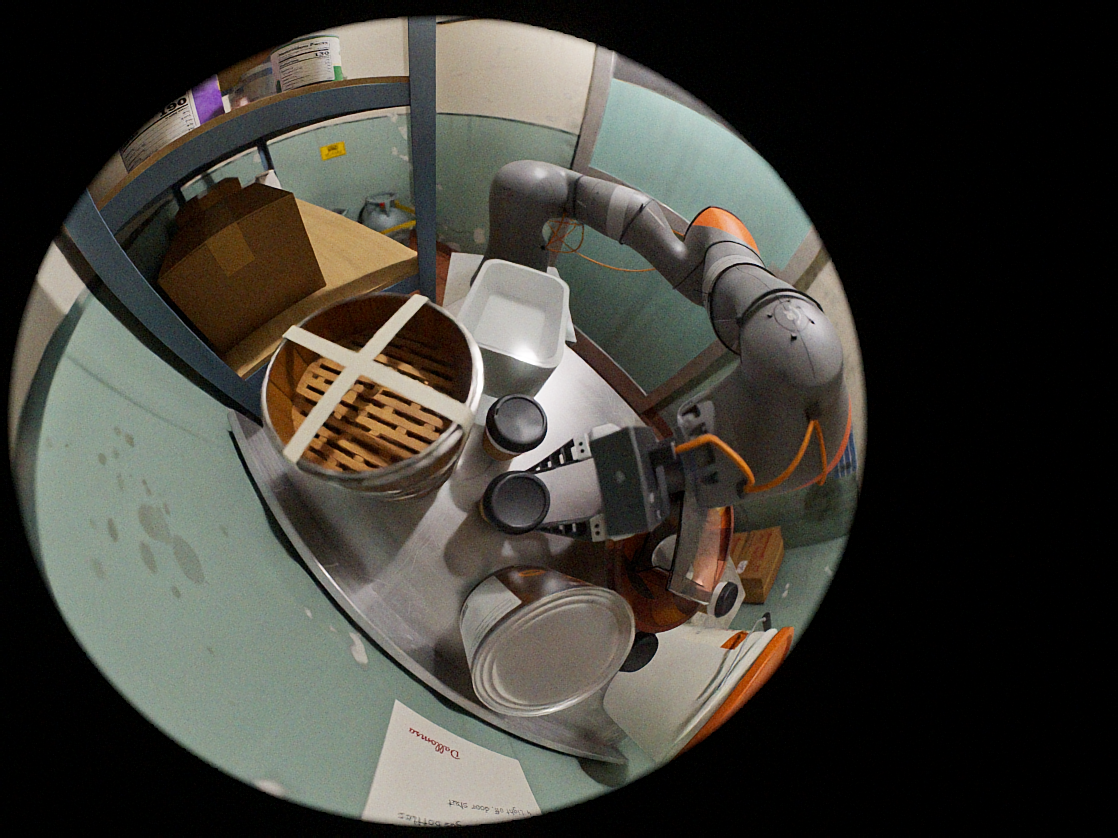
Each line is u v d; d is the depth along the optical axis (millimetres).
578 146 512
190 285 222
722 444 88
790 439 57
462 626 236
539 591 181
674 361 935
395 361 237
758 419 83
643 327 988
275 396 191
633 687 155
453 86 479
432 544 318
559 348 262
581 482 345
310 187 1041
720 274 142
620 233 327
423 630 271
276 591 177
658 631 157
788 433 59
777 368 60
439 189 1307
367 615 220
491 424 267
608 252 868
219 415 313
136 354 152
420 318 225
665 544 208
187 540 123
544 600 165
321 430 213
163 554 91
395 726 103
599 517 202
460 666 247
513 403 272
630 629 145
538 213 411
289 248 298
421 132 180
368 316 232
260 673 81
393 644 203
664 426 1235
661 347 961
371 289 400
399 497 270
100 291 84
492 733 146
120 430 102
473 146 854
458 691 180
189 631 65
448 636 268
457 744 104
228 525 187
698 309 668
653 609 193
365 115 711
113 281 88
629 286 907
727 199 223
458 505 336
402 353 241
